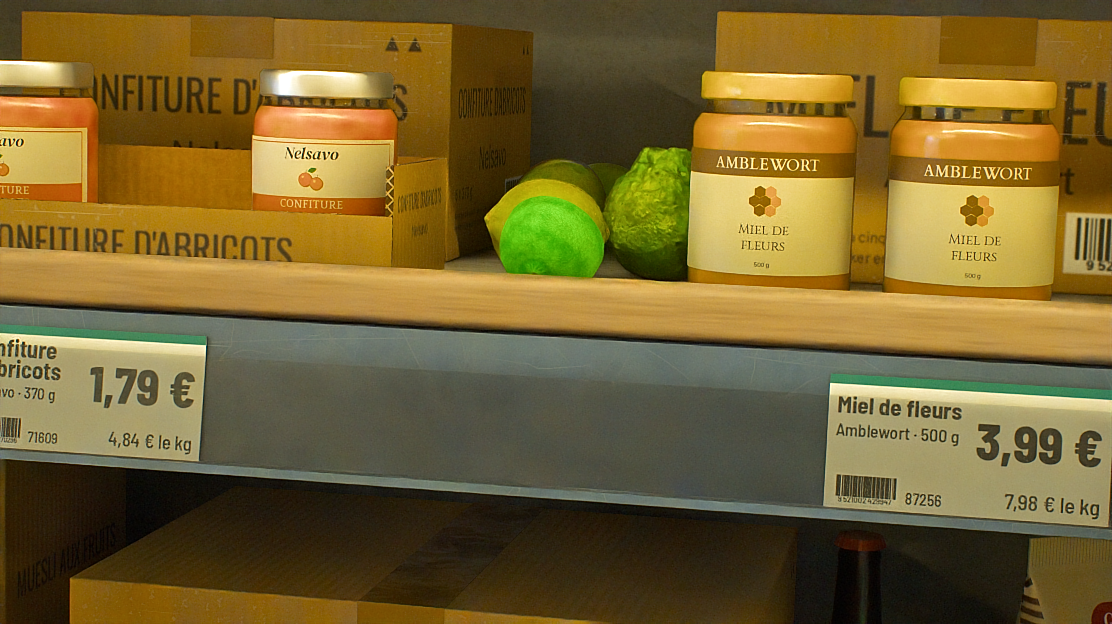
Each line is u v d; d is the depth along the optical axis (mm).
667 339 915
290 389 943
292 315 947
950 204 930
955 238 930
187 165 1104
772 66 1072
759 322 903
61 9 1471
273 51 1126
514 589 1134
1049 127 940
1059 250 1054
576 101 1404
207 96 1136
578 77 1401
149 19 1138
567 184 1027
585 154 1407
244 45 1128
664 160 1050
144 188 1110
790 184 947
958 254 931
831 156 953
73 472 1314
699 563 1206
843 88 959
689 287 910
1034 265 937
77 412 961
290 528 1264
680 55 1386
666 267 1045
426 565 1180
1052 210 944
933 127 934
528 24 1404
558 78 1404
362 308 938
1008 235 929
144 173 1109
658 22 1386
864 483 889
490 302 926
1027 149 927
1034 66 1046
